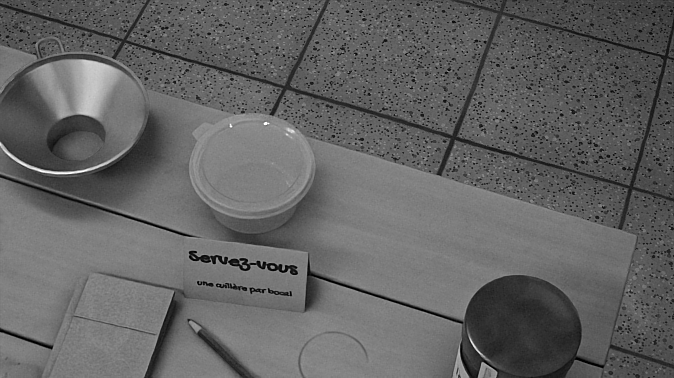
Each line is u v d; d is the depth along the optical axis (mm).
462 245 1188
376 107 2246
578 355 1128
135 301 1125
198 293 1143
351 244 1185
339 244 1184
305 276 1116
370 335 1132
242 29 2337
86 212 1195
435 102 2257
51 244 1175
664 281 2066
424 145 2203
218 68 2285
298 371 1111
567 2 2399
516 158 2194
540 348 991
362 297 1154
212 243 1105
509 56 2321
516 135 2222
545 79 2294
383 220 1200
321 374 1110
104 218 1192
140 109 1201
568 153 2203
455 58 2314
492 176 2171
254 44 2318
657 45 2347
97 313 1116
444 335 1135
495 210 1211
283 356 1118
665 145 2219
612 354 1990
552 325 1002
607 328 1143
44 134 1214
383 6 2379
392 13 2370
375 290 1158
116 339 1105
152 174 1221
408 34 2343
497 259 1180
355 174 1229
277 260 1108
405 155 2190
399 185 1223
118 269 1162
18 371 1102
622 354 1990
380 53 2316
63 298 1144
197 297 1146
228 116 1263
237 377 1106
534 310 1009
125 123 1206
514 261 1180
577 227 1203
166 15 2351
